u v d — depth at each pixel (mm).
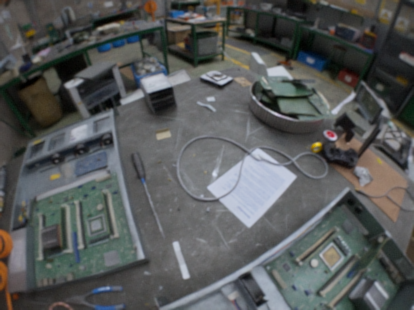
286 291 317
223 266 376
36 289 268
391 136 1178
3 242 344
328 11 2746
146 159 600
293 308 287
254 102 727
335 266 336
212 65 3149
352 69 2992
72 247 376
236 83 950
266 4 3521
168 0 5946
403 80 2062
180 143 649
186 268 370
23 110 2125
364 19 2250
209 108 791
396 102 2331
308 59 3267
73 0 4020
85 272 337
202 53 3058
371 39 2228
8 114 1689
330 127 709
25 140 1898
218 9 4316
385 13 1871
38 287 262
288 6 3273
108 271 333
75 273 330
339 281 312
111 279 341
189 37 2925
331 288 304
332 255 359
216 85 914
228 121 730
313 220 361
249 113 766
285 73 2302
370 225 359
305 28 2852
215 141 654
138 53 3833
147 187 526
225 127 705
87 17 4702
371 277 297
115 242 400
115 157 604
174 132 689
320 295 293
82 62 2399
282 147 631
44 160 565
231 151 621
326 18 2872
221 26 5762
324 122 732
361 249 356
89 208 460
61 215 410
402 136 1112
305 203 479
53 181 525
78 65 2376
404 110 1997
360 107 1502
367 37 2230
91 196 488
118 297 313
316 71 3165
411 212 403
